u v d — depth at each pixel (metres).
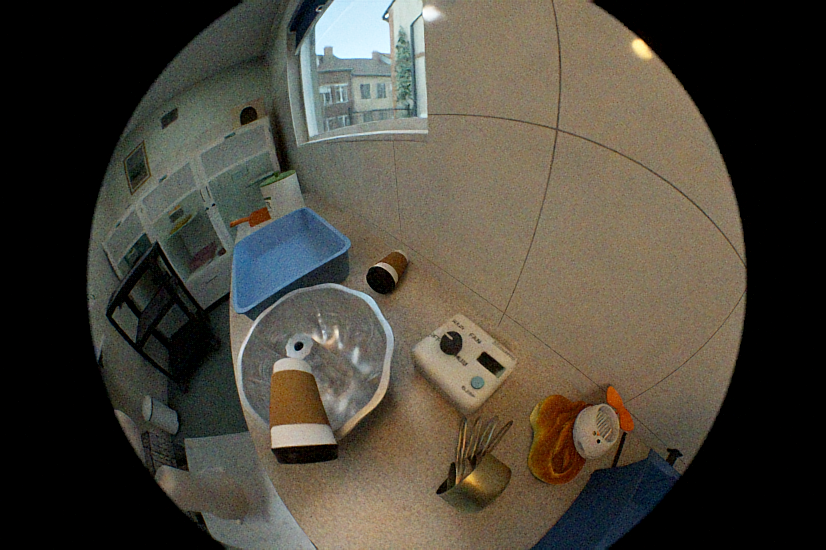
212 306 1.463
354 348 0.337
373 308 0.288
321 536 0.093
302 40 0.371
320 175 0.808
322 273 0.408
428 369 0.262
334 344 0.343
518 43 0.090
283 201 0.672
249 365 0.227
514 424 0.236
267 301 0.334
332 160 0.619
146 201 0.463
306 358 0.222
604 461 0.135
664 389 0.099
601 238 0.157
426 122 0.346
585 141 0.120
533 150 0.173
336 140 0.522
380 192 0.477
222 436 0.265
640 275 0.127
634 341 0.149
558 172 0.165
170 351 0.829
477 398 0.222
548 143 0.154
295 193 0.704
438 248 0.410
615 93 0.059
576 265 0.199
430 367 0.261
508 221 0.254
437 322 0.387
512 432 0.227
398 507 0.153
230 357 1.125
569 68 0.077
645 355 0.134
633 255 0.129
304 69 0.605
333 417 0.239
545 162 0.170
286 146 1.274
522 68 0.113
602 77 0.058
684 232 0.064
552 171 0.170
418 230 0.433
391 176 0.409
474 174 0.256
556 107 0.120
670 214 0.074
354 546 0.089
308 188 1.138
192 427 0.571
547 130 0.146
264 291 0.456
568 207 0.176
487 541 0.093
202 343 0.981
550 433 0.183
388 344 0.246
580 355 0.236
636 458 0.099
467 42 0.124
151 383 0.481
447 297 0.431
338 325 0.355
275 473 0.163
